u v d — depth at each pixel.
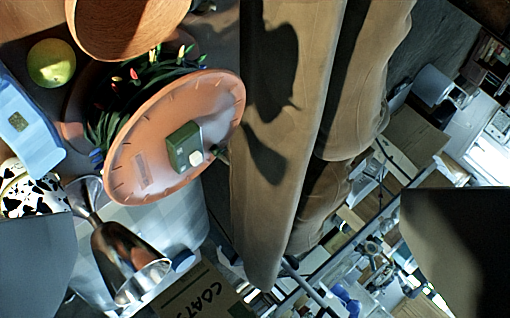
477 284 0.077
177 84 0.434
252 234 1.343
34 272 0.083
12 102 0.359
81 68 0.456
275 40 0.660
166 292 3.370
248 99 0.925
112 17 0.417
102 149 0.480
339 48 0.771
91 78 0.468
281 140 0.846
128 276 0.509
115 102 0.476
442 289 0.089
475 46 5.507
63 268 0.095
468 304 0.080
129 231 0.557
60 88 0.455
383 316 6.076
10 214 0.433
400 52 3.649
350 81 0.834
